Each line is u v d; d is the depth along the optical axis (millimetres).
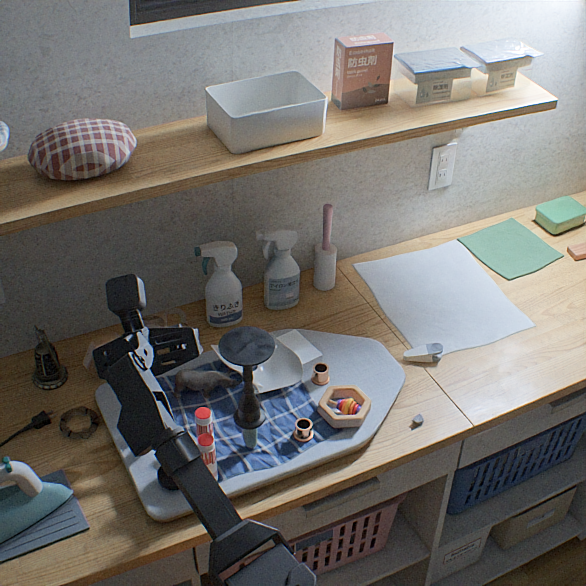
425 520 2039
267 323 1930
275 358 1760
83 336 1829
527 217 2378
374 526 2101
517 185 2350
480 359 1907
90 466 1554
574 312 2070
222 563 994
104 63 1527
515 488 2248
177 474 1027
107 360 1106
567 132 2340
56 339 1807
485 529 2286
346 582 1970
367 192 2069
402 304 2029
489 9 1951
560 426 2139
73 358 1773
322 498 1620
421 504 2034
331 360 1810
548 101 1915
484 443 1855
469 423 1752
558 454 2350
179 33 1578
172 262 1870
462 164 2190
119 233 1753
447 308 2034
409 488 1794
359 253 2170
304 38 1735
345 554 1971
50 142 1432
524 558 2423
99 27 1482
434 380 1843
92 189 1464
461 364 1889
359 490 1646
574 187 2492
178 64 1614
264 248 1873
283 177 1908
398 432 1714
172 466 1026
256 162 1585
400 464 1679
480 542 2318
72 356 1777
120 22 1499
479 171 2238
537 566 2472
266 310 1964
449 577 2351
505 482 2255
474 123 1830
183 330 1170
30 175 1481
